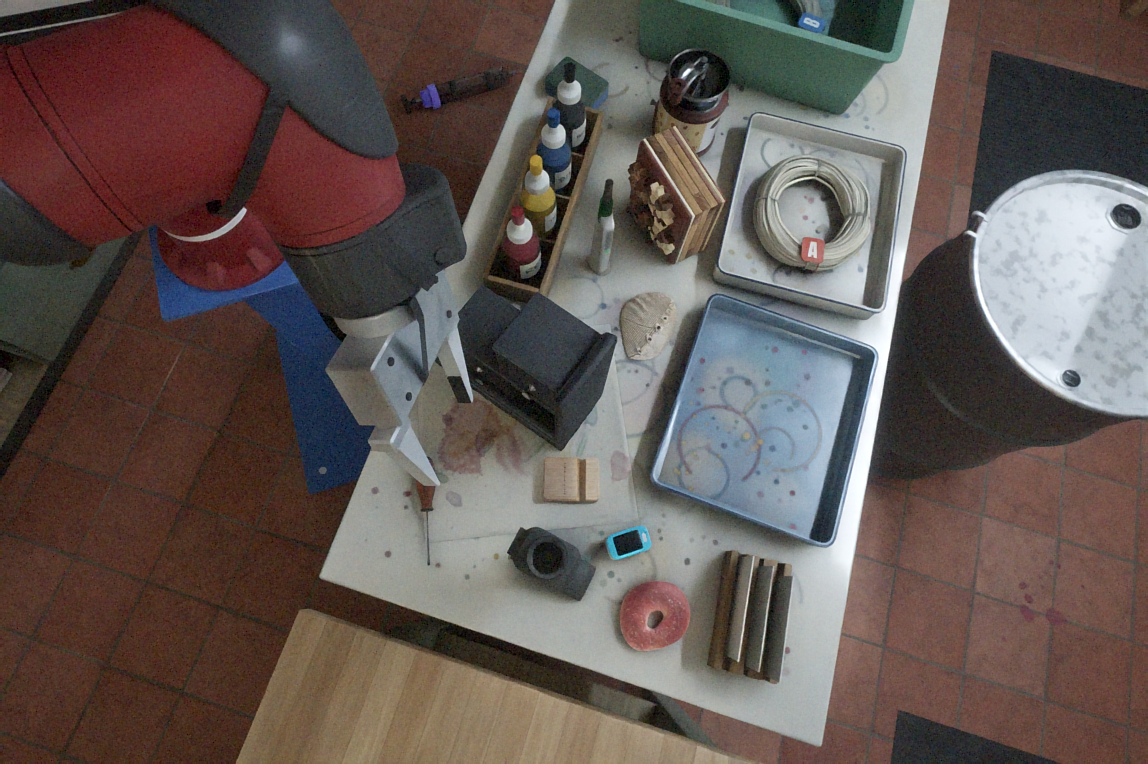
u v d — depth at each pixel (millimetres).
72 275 1646
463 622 844
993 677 1600
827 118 1094
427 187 378
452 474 900
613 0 1160
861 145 1048
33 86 255
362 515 882
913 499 1726
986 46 2188
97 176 270
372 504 887
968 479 1746
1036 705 1583
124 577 1625
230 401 1765
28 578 1619
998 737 1560
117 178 275
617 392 941
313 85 296
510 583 860
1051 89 2135
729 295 992
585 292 988
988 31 2208
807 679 833
